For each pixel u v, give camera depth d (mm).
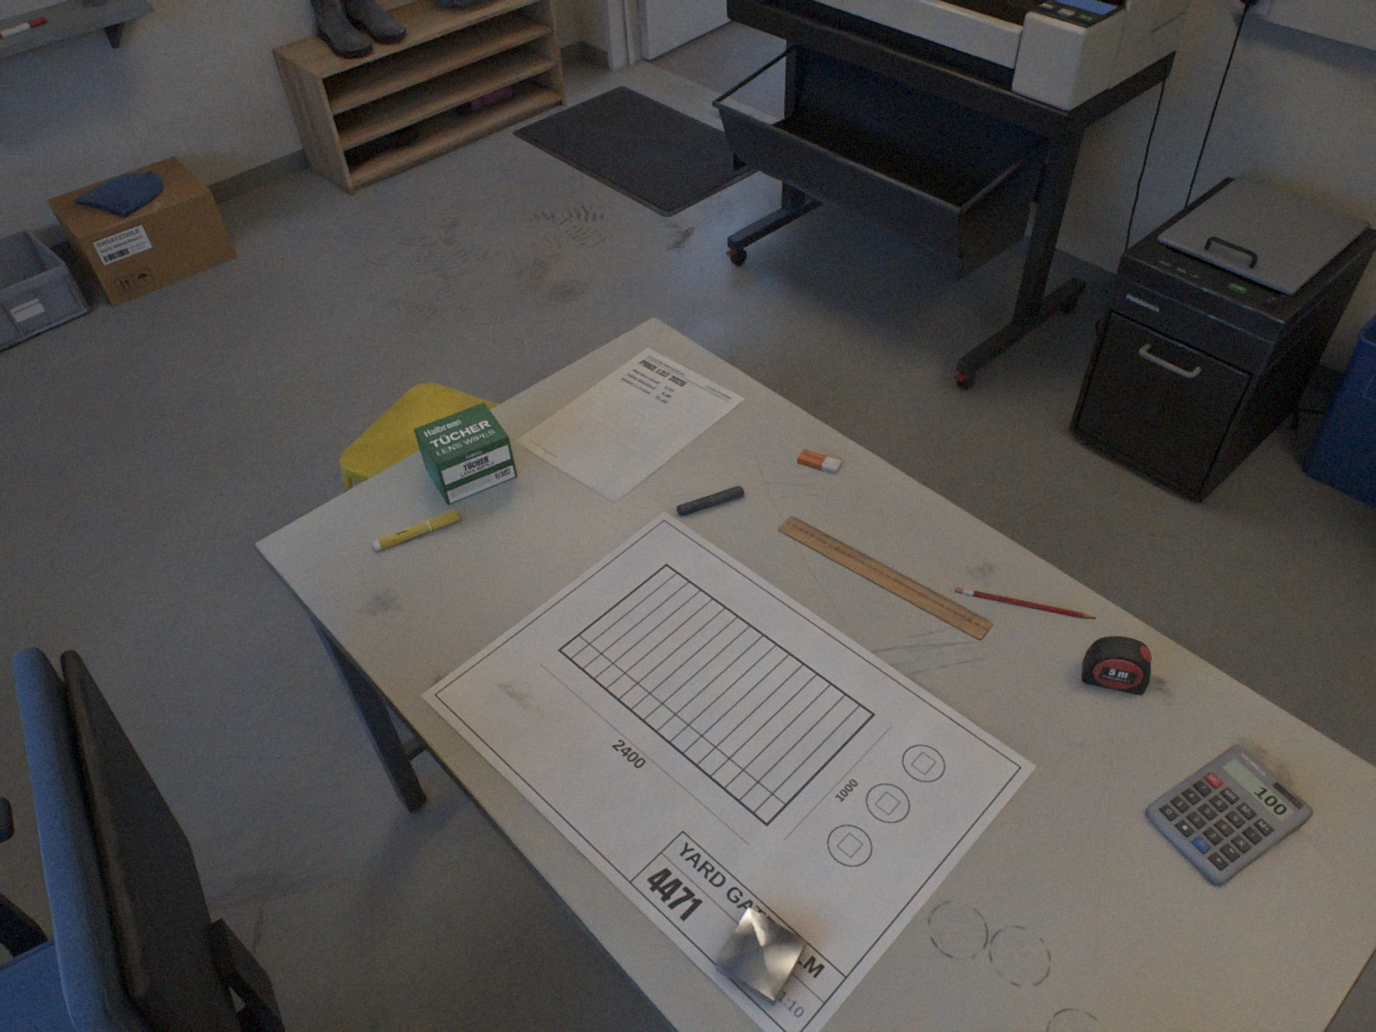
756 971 1001
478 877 1874
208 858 1917
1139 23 2193
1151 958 1019
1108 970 1012
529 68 3866
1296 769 1154
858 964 1023
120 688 2190
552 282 3184
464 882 1868
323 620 1350
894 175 2796
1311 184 2470
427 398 2033
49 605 2356
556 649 1303
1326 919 1039
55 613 2339
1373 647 2149
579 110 3974
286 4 3410
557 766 1187
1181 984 1001
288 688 2174
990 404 2720
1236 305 2096
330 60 3369
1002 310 3003
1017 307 2761
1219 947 1024
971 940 1037
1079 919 1048
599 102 4016
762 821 1132
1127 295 2270
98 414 2821
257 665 2218
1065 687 1239
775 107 3948
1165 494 2473
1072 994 998
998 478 2530
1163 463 2433
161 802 1226
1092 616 1303
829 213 3405
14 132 3070
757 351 2911
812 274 3165
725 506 1467
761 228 3174
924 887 1075
